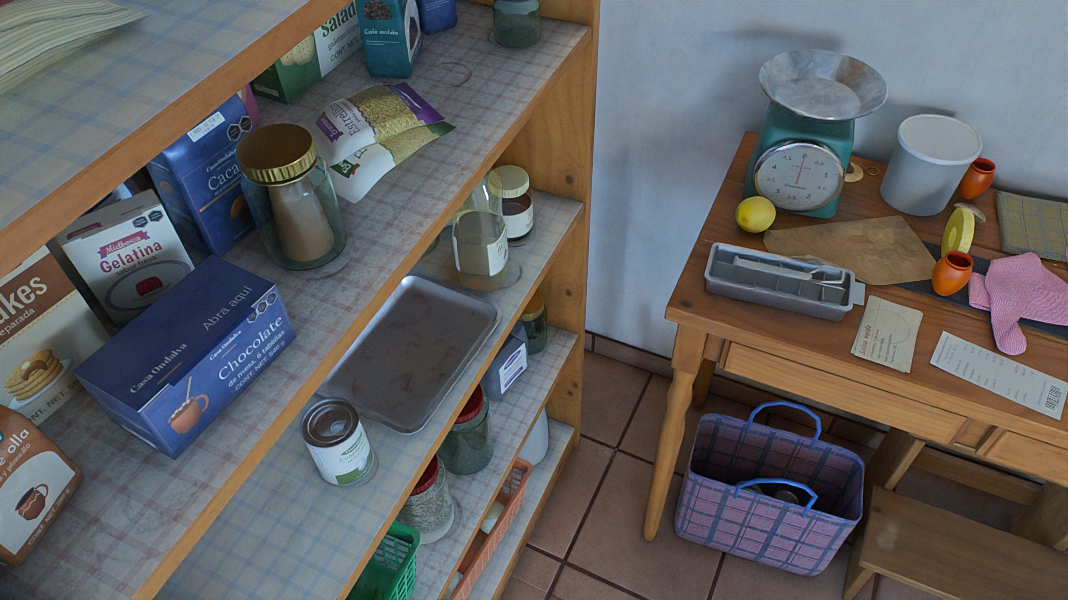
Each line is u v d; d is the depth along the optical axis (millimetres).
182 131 460
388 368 1106
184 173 703
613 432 2016
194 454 630
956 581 1513
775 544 1667
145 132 435
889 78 1282
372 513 955
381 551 1314
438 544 1320
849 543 1799
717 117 1479
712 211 1292
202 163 716
